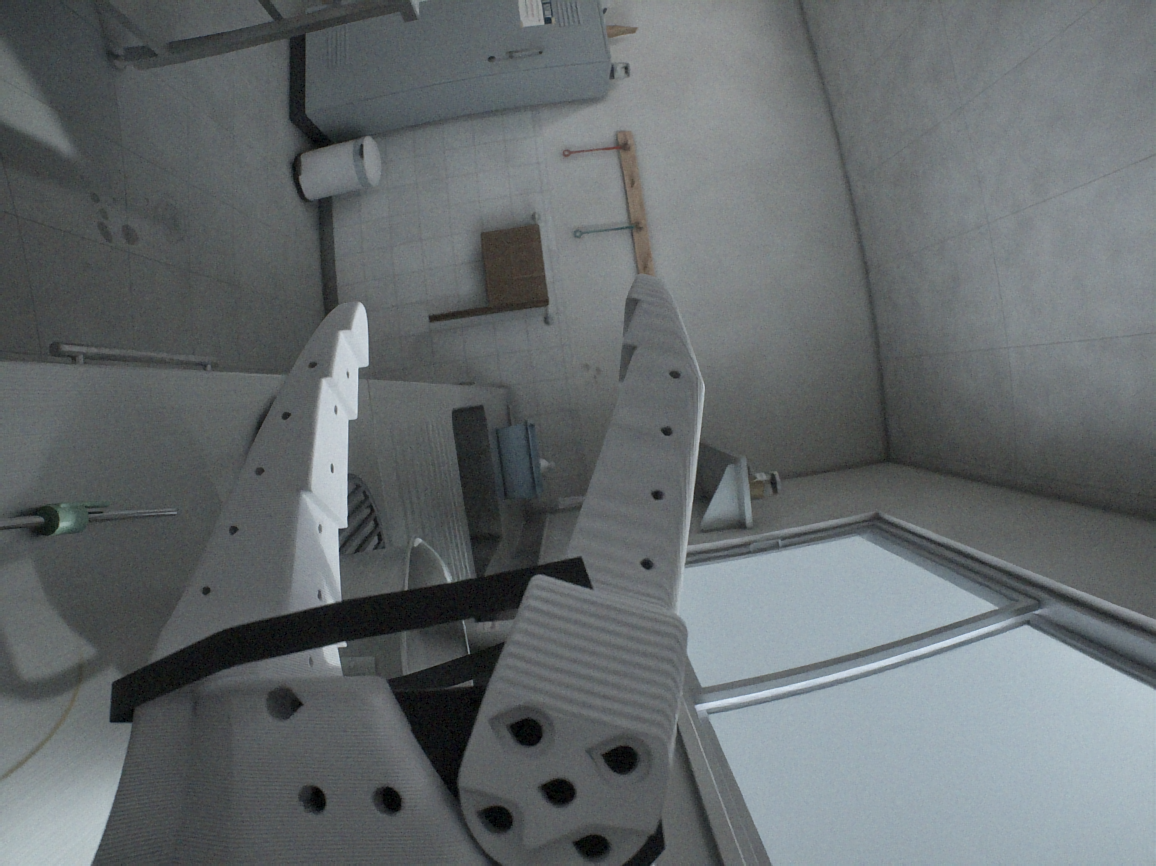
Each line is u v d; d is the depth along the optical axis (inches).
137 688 2.31
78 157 45.39
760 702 42.55
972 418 83.39
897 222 96.42
